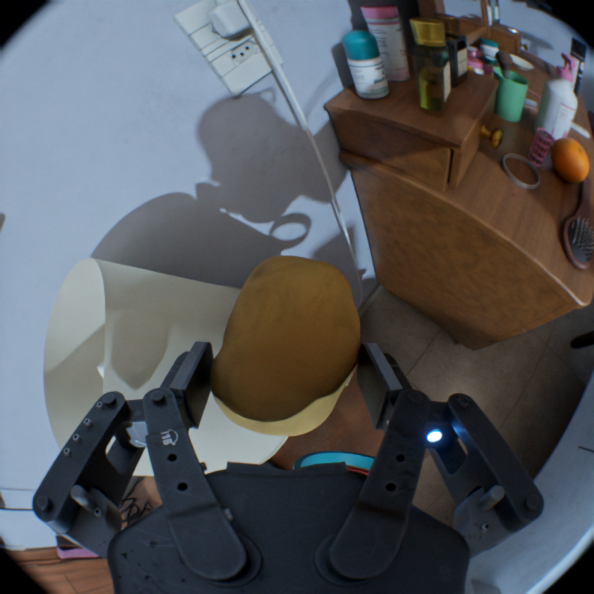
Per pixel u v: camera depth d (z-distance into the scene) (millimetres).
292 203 374
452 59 165
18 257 123
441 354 869
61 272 172
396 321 974
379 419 88
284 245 422
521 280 275
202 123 201
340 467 55
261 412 92
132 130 155
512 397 693
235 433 150
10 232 106
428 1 129
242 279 395
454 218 309
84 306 170
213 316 162
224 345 106
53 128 95
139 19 76
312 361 97
